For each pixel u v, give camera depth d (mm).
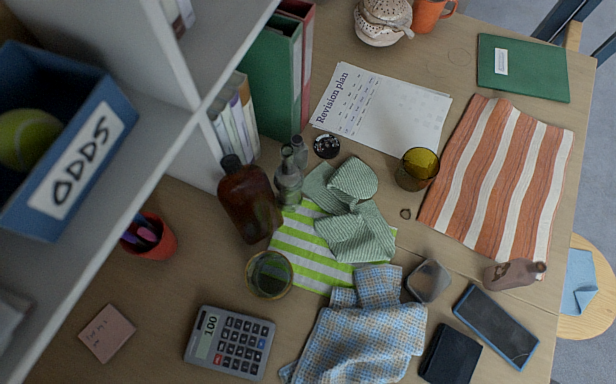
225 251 684
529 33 1945
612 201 1558
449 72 874
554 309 658
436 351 607
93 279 657
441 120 813
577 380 1275
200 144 494
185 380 596
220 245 689
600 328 903
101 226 352
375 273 656
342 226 687
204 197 727
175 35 441
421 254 692
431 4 837
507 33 932
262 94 642
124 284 655
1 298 314
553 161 777
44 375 594
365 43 905
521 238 707
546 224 718
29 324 315
